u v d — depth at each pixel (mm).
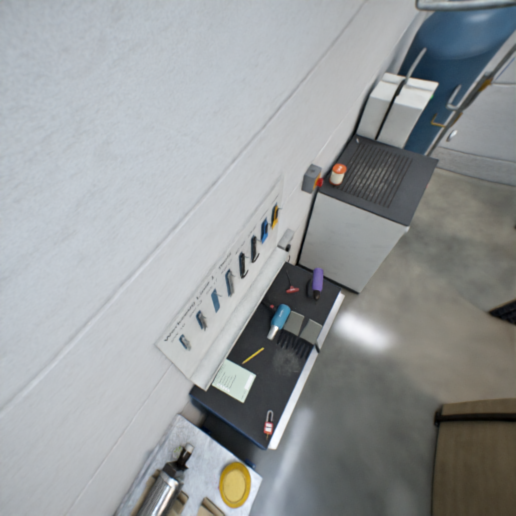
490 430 1998
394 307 2950
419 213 3529
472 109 3326
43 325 568
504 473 1844
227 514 1490
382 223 2123
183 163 708
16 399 611
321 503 2233
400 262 3203
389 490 2278
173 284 931
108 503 1323
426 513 2244
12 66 381
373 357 2714
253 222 1289
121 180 569
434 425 2469
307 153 1625
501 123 3326
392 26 2048
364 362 2692
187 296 1064
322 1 1000
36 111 409
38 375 626
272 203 1411
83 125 464
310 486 2273
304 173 1761
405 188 2193
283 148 1261
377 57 2086
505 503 1806
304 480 2287
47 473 825
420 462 2358
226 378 1679
